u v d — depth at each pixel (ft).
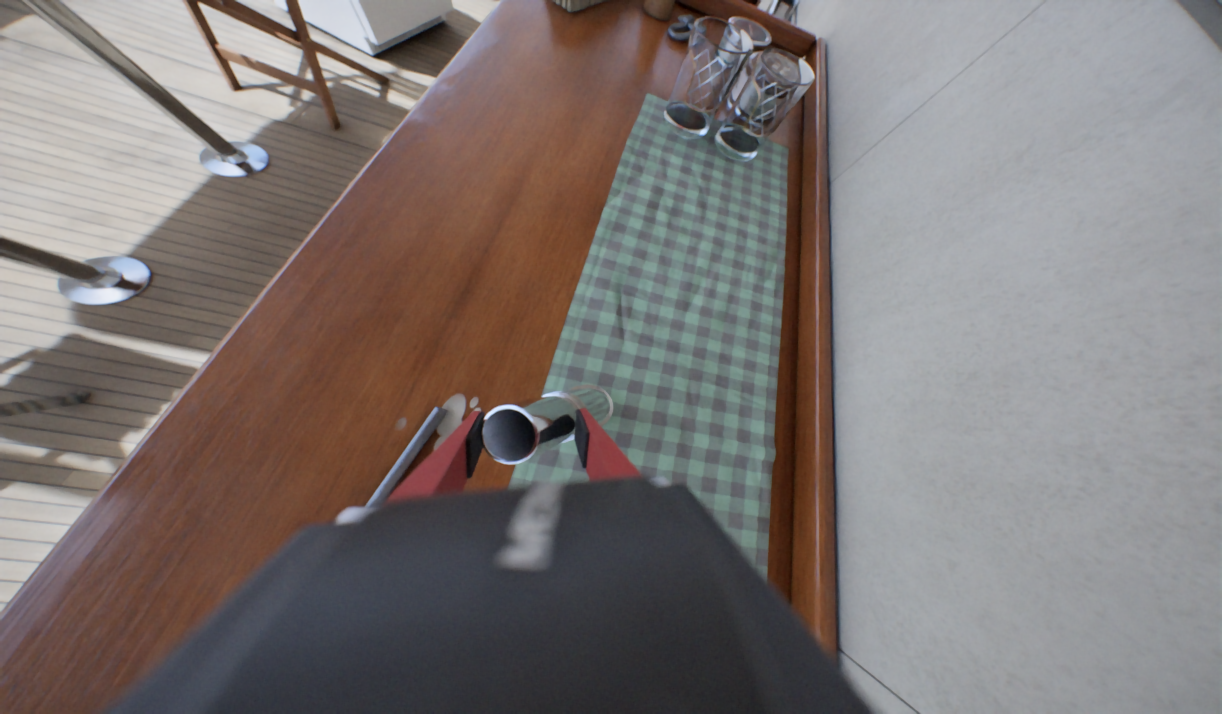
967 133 0.838
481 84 1.197
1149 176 0.520
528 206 1.066
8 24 3.648
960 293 0.734
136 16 4.062
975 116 0.831
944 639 0.580
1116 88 0.591
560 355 0.919
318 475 0.700
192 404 0.688
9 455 2.552
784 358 1.112
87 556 0.582
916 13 1.165
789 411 1.045
